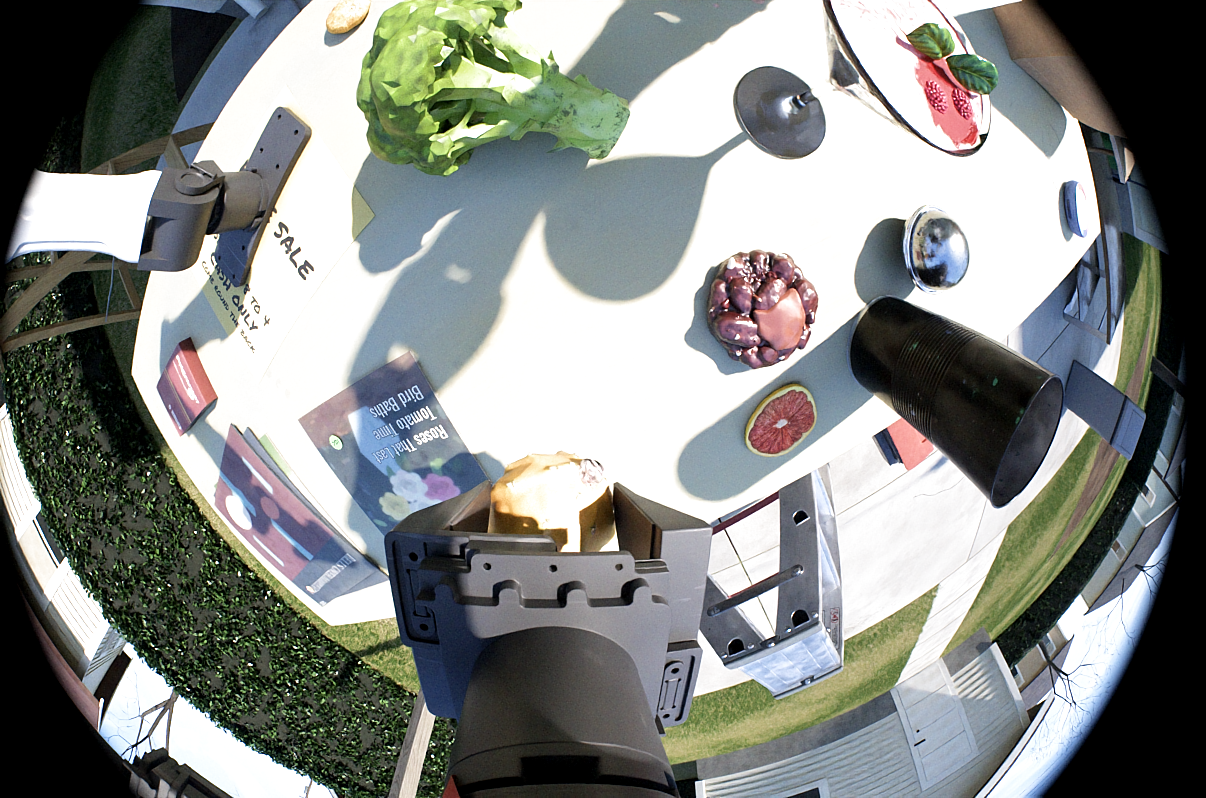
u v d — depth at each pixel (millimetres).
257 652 1612
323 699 1843
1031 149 135
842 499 1339
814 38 169
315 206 252
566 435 349
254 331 308
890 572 1621
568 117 177
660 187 250
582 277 284
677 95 214
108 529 804
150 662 651
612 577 105
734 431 341
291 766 1153
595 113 181
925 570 1657
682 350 308
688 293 286
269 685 1510
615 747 54
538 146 238
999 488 146
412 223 265
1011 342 944
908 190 221
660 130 229
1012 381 117
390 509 404
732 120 220
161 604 1012
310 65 182
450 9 94
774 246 263
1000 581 1980
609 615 99
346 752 1665
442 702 117
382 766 1827
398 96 114
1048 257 198
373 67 104
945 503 1375
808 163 228
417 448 360
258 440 374
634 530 155
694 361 312
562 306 295
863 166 220
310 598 566
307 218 257
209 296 286
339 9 144
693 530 126
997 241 217
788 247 262
